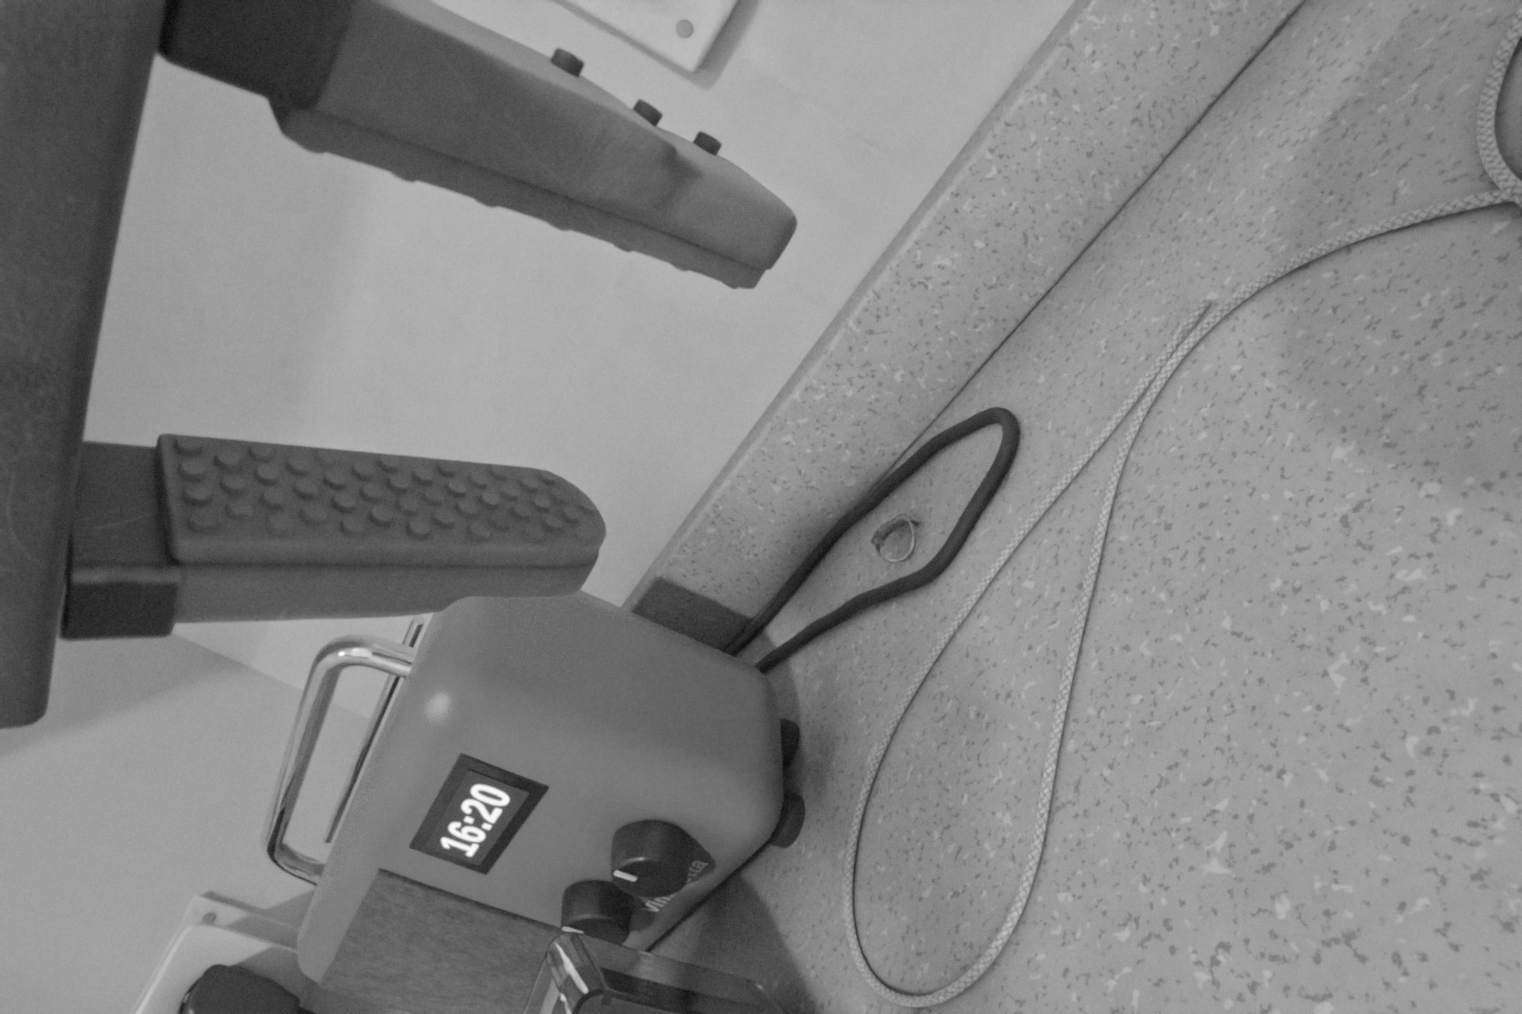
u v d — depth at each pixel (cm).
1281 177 22.1
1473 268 15.8
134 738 46.6
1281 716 15.8
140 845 43.2
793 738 34.3
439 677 25.6
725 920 32.9
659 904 31.0
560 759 26.4
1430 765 12.8
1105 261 29.0
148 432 40.7
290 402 39.1
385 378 38.0
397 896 30.7
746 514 39.7
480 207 32.4
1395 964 12.1
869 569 35.5
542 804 27.3
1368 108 20.1
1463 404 14.9
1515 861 11.3
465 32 6.4
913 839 24.9
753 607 43.9
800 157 30.7
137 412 39.8
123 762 45.4
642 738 27.9
